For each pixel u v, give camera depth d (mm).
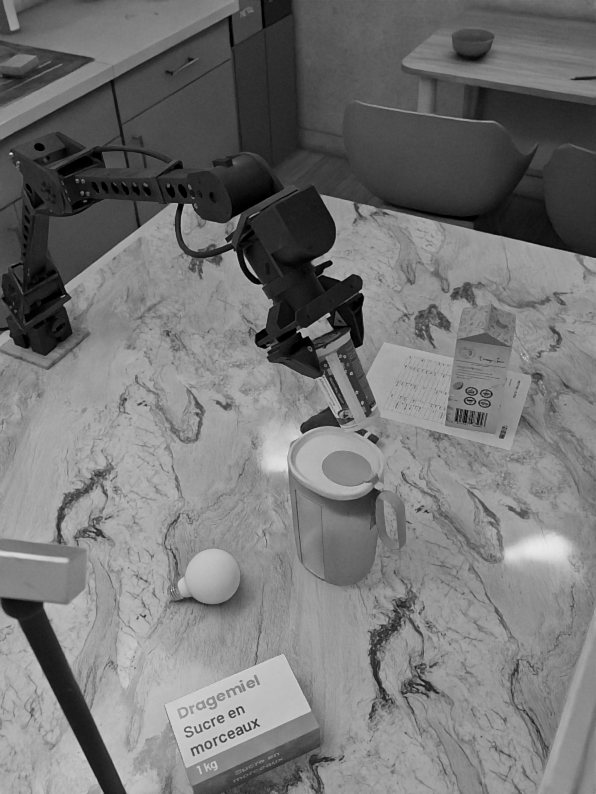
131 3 2732
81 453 1392
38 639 522
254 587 1176
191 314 1686
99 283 1784
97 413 1467
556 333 1599
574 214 2169
